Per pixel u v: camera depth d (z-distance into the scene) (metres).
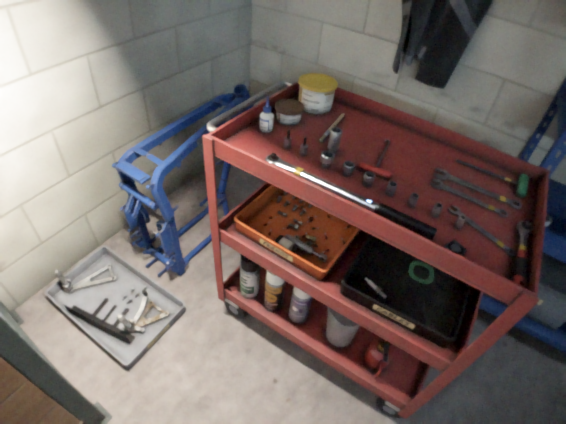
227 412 1.094
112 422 1.034
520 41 1.138
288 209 1.129
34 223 1.207
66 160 1.217
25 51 0.936
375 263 0.998
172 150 1.683
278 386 1.169
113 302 1.340
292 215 1.111
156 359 1.199
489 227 0.707
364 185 0.770
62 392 0.813
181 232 1.608
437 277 0.975
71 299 1.329
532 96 1.211
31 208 1.173
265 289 1.148
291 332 1.108
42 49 0.975
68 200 1.297
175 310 1.343
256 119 0.933
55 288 1.325
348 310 0.858
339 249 1.026
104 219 1.499
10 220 1.120
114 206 1.518
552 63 1.115
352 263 0.933
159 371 1.170
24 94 0.989
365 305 0.888
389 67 1.474
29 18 0.903
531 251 0.653
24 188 1.119
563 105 1.003
